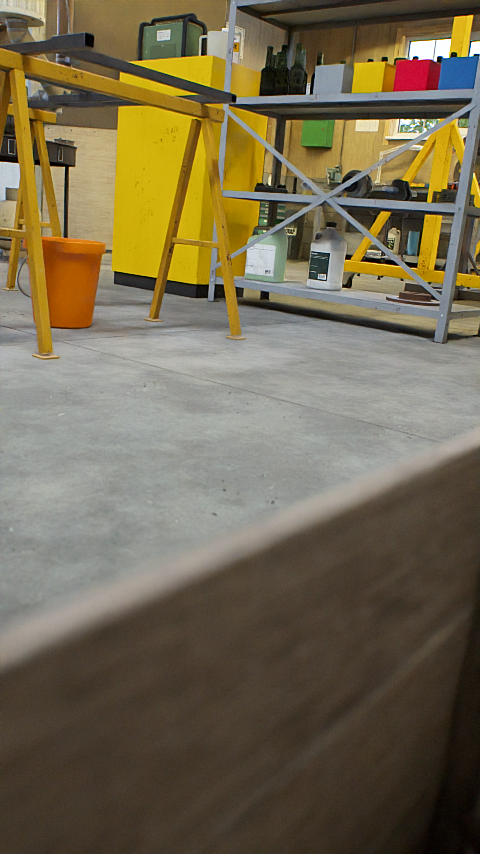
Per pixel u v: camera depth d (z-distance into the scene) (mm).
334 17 3349
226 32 3629
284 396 1719
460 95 2678
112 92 2094
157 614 168
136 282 3870
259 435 1382
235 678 201
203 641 185
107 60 1902
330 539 226
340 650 251
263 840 239
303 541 213
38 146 2936
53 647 144
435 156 4465
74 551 847
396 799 338
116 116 6305
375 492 245
